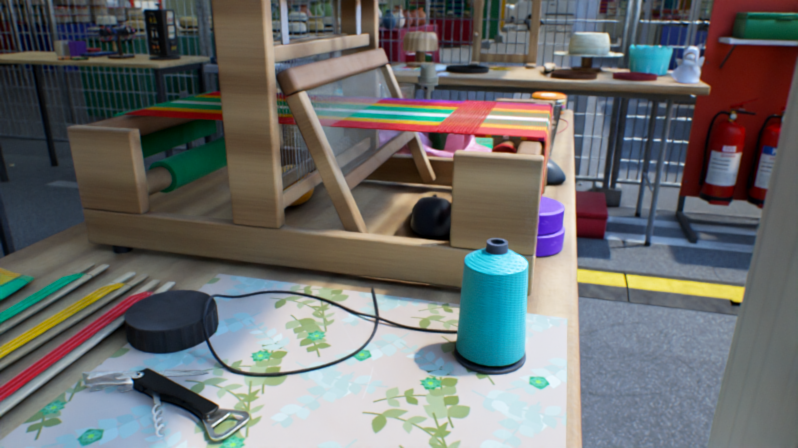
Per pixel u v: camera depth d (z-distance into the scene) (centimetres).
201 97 91.4
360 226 68.1
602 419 161.0
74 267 71.2
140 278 66.4
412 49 293.5
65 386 49.1
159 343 53.2
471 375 50.9
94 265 70.2
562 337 56.9
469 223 62.0
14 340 53.3
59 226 297.0
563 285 67.6
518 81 260.7
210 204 94.0
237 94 63.8
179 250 73.0
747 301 23.7
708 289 229.8
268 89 62.8
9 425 44.5
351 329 58.0
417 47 292.6
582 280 236.5
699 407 166.1
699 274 249.0
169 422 44.9
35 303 60.7
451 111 80.8
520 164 58.5
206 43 363.9
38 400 47.3
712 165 289.6
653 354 191.4
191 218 71.5
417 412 46.2
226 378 50.2
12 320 57.4
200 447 42.4
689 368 184.0
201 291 65.4
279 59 65.9
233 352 54.0
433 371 51.4
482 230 61.9
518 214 60.3
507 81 261.9
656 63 274.4
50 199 337.7
